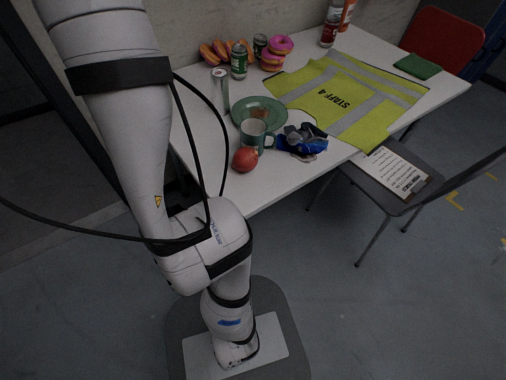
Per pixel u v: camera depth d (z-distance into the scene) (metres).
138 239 0.211
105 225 1.411
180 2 0.852
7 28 0.653
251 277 0.971
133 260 1.301
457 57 1.228
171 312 0.893
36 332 1.107
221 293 0.364
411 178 1.069
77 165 1.654
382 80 0.989
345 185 1.613
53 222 0.195
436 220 1.483
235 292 0.353
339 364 1.068
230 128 0.809
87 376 1.023
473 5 1.415
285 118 0.818
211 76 0.726
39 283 1.225
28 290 1.205
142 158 0.192
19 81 1.727
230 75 0.986
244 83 0.956
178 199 1.521
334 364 1.068
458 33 1.197
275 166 0.722
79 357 1.059
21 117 1.880
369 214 1.494
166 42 0.919
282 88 0.940
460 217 1.499
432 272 1.304
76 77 0.163
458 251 1.375
